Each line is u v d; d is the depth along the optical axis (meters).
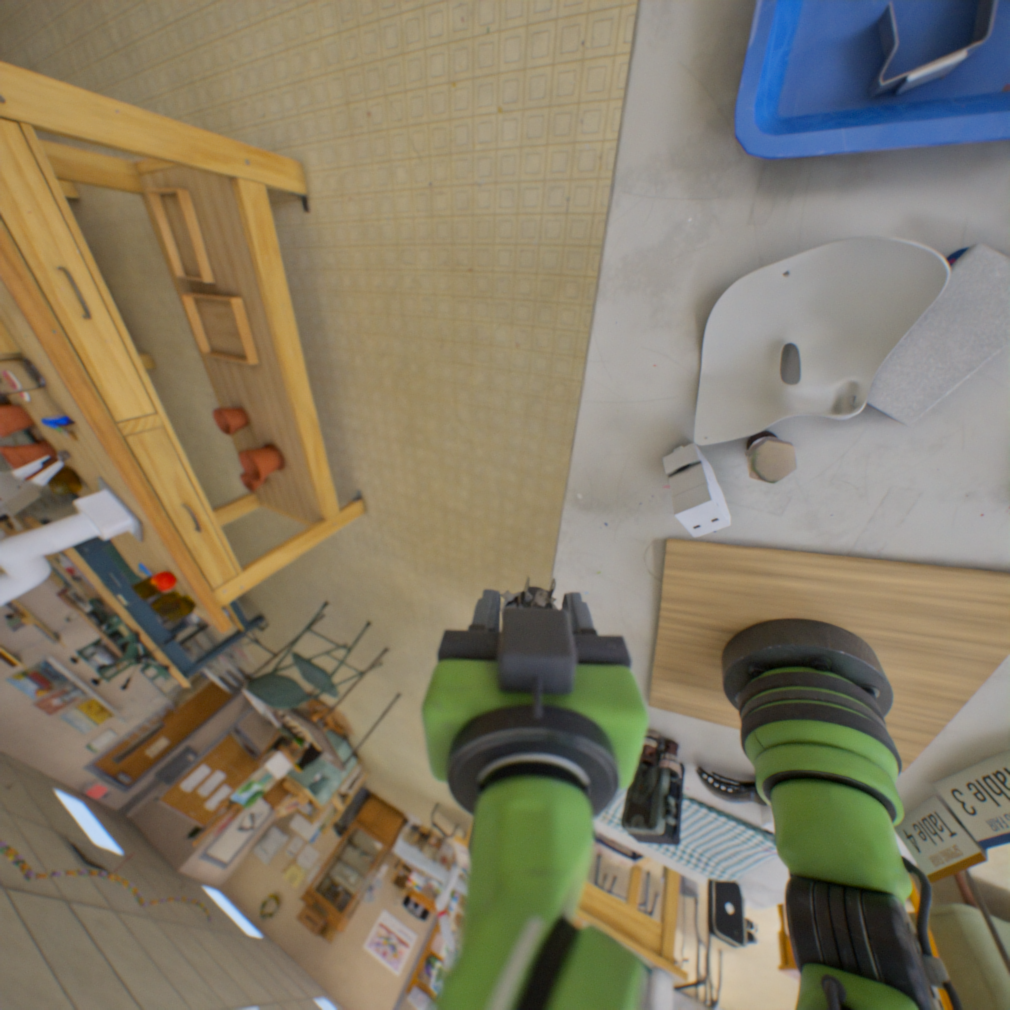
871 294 0.236
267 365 1.305
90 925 2.368
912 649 0.366
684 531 0.429
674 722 0.615
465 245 1.025
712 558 0.419
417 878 4.150
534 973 0.072
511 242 0.971
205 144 0.868
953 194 0.214
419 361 1.300
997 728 0.374
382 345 1.332
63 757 4.176
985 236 0.217
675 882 1.642
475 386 1.256
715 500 0.316
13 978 1.602
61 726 4.089
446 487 1.564
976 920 1.230
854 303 0.246
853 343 0.259
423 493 1.645
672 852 0.824
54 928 2.090
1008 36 0.175
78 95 0.664
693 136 0.255
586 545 0.503
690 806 0.717
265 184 1.025
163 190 1.049
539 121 0.804
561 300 0.996
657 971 1.389
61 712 4.059
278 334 1.208
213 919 4.102
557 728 0.121
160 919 3.170
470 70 0.804
